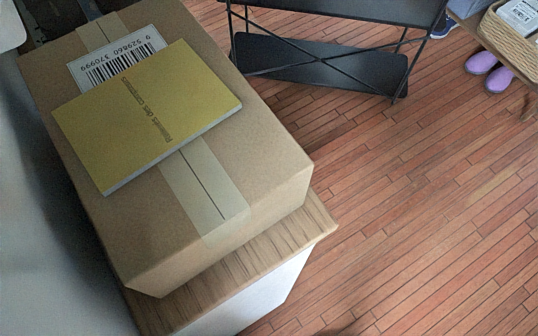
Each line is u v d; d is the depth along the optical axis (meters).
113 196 0.316
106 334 0.297
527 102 1.616
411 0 1.264
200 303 0.383
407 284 1.279
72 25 0.509
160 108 0.345
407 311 1.241
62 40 0.390
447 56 1.721
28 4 0.466
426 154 1.498
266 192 0.319
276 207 0.367
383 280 1.284
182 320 0.375
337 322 1.224
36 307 0.219
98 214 0.309
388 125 1.554
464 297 1.262
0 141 0.302
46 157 0.403
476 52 1.735
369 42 1.750
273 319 1.227
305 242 0.412
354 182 1.441
